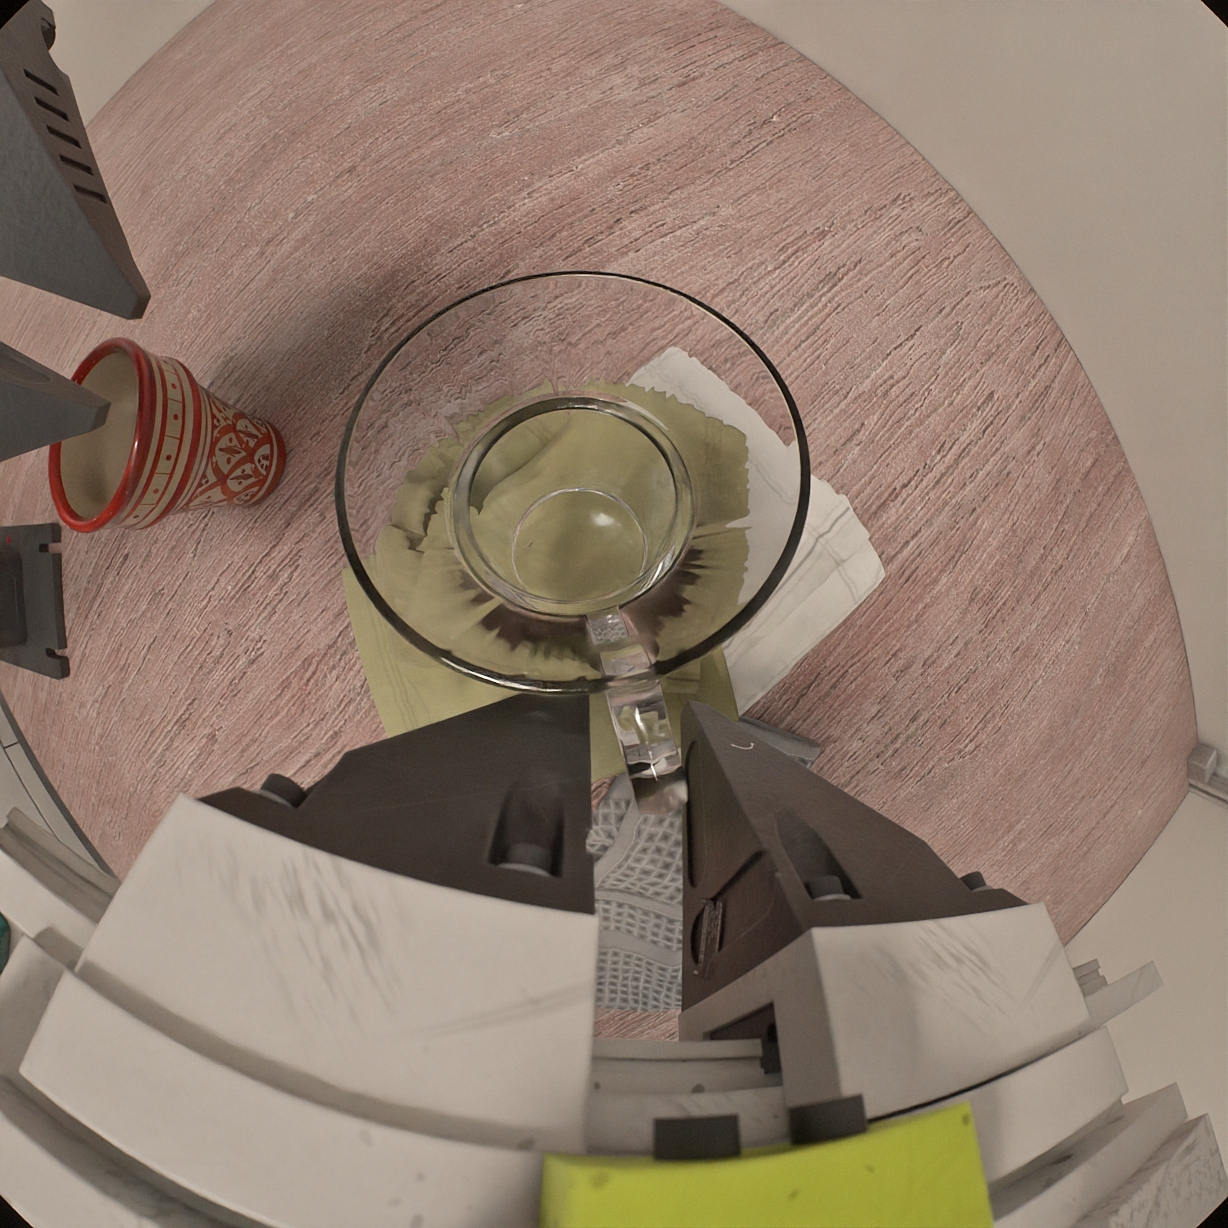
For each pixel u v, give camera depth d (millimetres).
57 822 449
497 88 197
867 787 262
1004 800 268
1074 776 269
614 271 220
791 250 218
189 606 239
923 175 208
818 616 244
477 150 205
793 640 246
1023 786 267
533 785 60
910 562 244
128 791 258
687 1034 56
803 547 225
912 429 233
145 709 248
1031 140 133
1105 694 260
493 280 219
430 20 180
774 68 195
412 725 249
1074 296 193
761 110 202
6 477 218
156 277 205
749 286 222
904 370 229
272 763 254
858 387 230
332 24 173
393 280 217
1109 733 265
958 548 243
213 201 199
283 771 255
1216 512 175
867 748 258
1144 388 186
